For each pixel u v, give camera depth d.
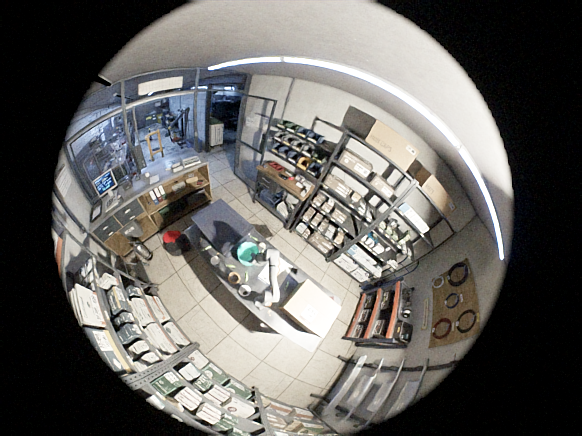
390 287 1.766
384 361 0.634
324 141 1.706
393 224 1.355
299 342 0.725
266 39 0.330
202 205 2.361
